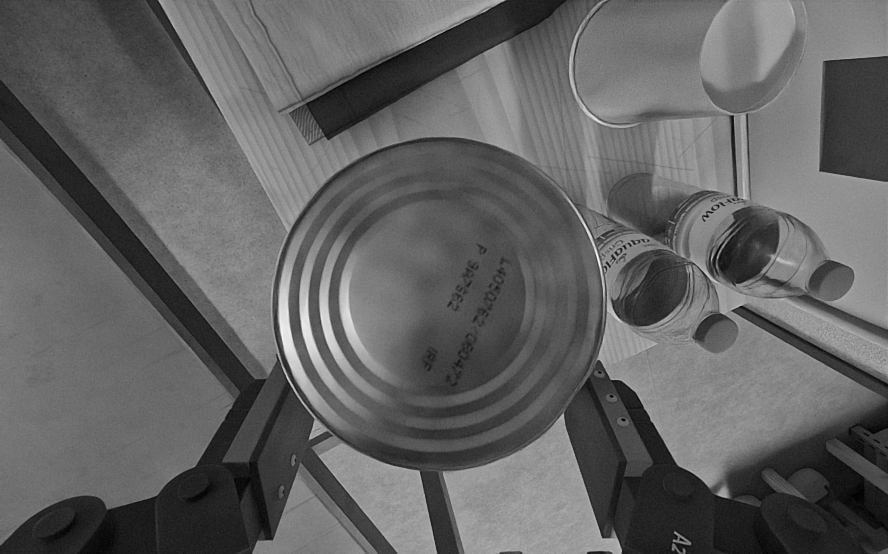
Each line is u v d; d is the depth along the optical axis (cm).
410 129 32.7
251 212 113.7
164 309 32.9
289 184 32.3
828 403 186.4
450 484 159.7
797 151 33.1
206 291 118.3
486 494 165.1
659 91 26.8
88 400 33.2
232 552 7.3
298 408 11.7
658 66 26.0
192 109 103.1
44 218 28.5
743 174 38.3
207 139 105.9
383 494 155.0
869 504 203.3
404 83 29.9
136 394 33.8
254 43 27.5
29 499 35.0
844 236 32.2
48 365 31.7
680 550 7.5
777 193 36.1
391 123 32.3
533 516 174.4
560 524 179.2
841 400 187.3
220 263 116.5
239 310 121.9
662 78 26.0
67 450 34.2
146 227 109.9
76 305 30.7
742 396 174.7
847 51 27.7
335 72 28.4
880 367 61.2
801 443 192.1
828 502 210.8
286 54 27.8
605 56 29.9
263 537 10.0
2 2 90.8
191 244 113.4
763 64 25.1
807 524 7.8
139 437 35.0
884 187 28.6
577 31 32.5
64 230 29.0
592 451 10.9
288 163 31.8
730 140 38.4
